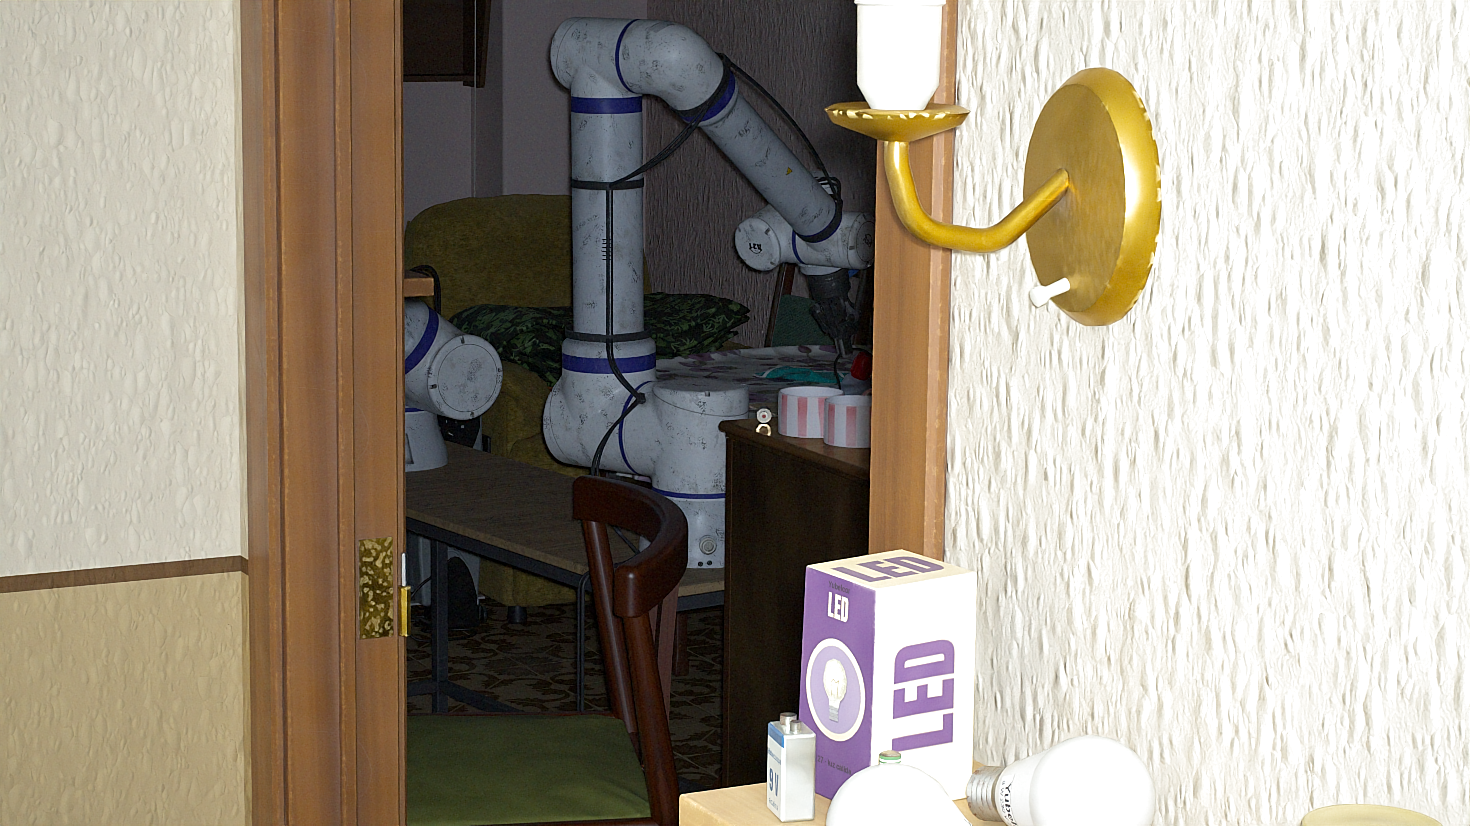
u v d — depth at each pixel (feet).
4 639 8.458
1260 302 4.290
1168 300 4.493
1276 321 4.259
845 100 23.187
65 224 8.357
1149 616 4.591
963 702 4.745
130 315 8.485
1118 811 4.381
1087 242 4.558
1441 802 4.005
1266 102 4.248
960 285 5.028
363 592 8.467
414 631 22.556
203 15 8.451
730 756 14.453
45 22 8.245
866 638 4.650
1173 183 4.462
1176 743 4.548
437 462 18.224
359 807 8.570
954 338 5.056
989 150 4.918
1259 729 4.358
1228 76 4.323
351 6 8.189
